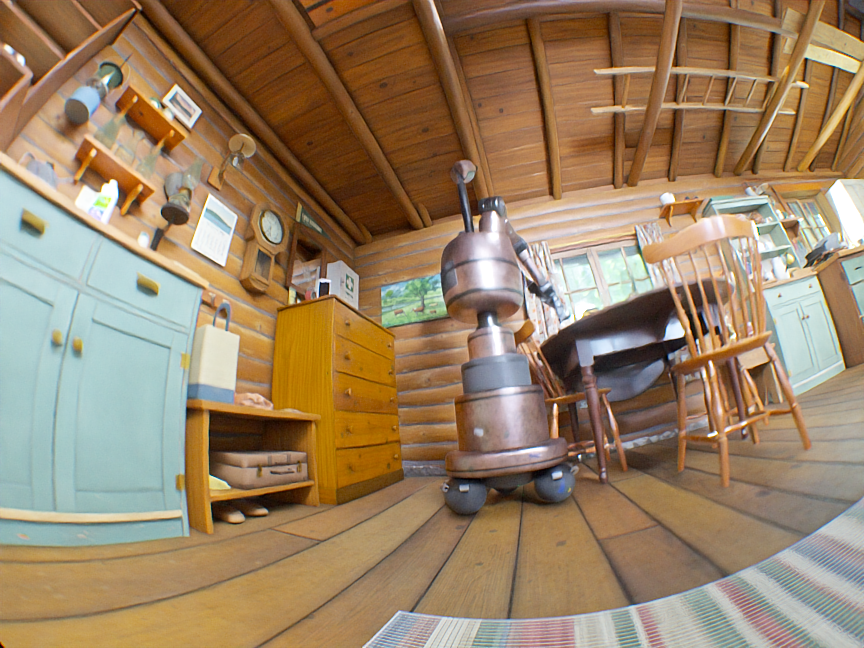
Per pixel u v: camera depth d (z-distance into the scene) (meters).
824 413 0.622
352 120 1.739
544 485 0.994
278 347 1.679
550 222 2.548
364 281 2.866
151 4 0.646
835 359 1.067
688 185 2.253
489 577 0.515
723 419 0.673
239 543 0.643
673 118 1.968
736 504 0.450
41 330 0.347
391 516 1.084
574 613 0.318
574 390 1.979
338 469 1.350
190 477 0.737
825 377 1.082
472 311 1.397
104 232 0.541
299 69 1.412
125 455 0.510
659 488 0.814
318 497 1.232
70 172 0.570
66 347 0.411
